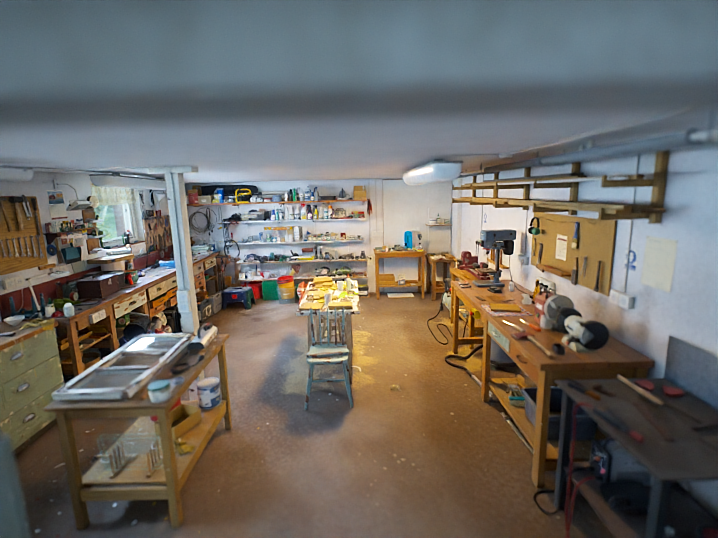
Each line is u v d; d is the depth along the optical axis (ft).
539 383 7.273
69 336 10.488
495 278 12.653
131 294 13.146
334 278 21.145
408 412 10.164
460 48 1.265
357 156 7.426
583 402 6.035
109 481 6.841
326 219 20.654
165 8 1.242
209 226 21.645
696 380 6.083
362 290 21.155
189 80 1.282
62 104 1.432
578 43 1.263
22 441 8.791
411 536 6.524
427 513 6.979
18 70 1.276
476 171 11.114
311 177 17.148
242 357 13.865
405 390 11.283
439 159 8.600
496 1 1.240
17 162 7.090
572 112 1.851
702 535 5.262
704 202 5.958
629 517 5.728
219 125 3.727
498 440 8.942
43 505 7.393
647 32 1.257
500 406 10.329
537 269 11.492
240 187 21.183
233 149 5.737
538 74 1.280
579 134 5.078
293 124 3.779
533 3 1.241
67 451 6.532
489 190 15.385
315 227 21.663
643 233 7.234
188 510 7.186
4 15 1.246
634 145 4.805
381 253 20.205
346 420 9.881
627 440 5.112
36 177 11.527
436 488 7.557
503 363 12.271
